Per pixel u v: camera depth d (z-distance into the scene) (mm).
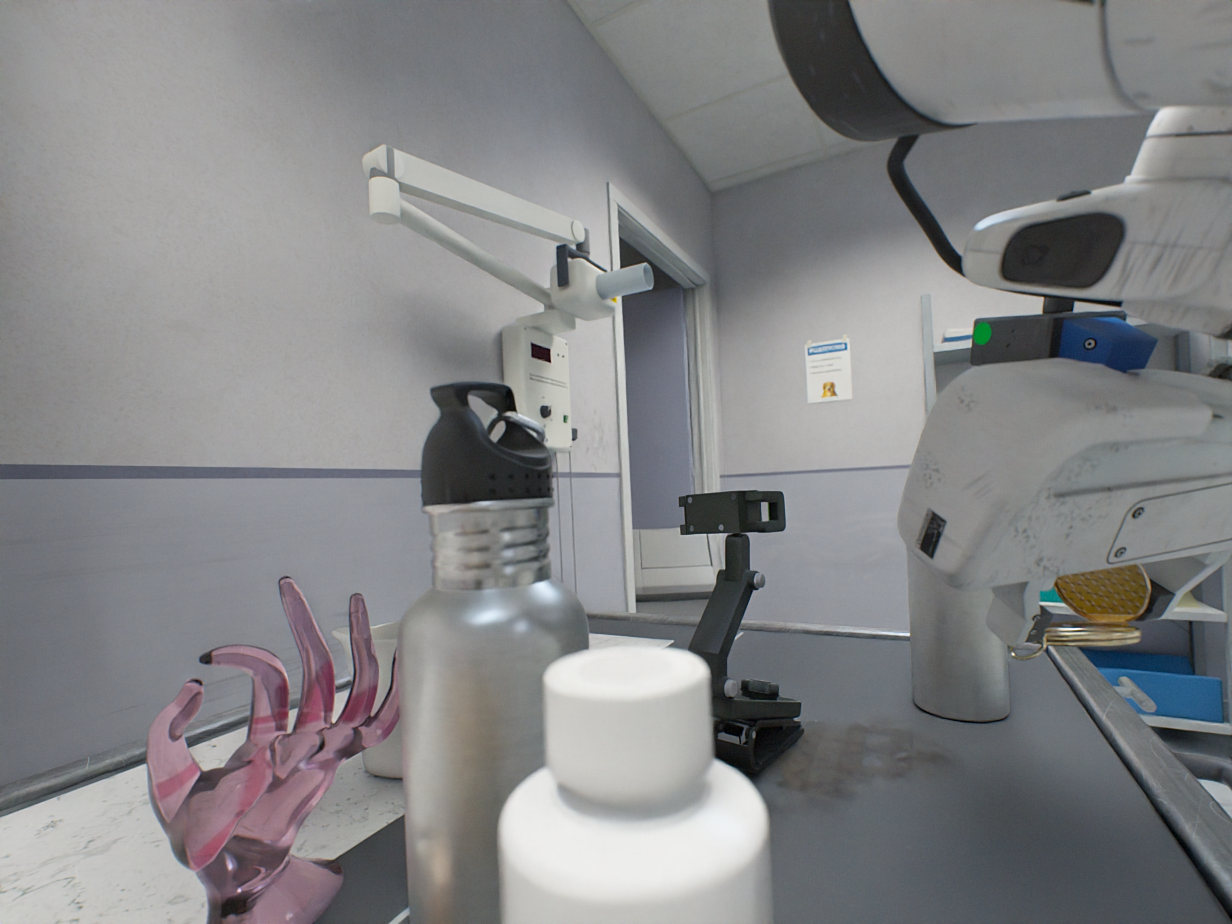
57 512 709
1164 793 339
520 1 1619
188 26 861
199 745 489
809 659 656
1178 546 225
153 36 820
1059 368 209
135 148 796
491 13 1502
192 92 862
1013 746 422
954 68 150
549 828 98
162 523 807
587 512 1828
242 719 540
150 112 813
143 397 793
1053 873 287
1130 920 255
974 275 207
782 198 2928
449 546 205
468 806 188
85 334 740
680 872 87
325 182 1054
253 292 931
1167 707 2021
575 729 97
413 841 200
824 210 2833
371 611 1106
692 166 2838
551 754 102
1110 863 292
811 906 272
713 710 371
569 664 114
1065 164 2381
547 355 1540
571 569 1733
